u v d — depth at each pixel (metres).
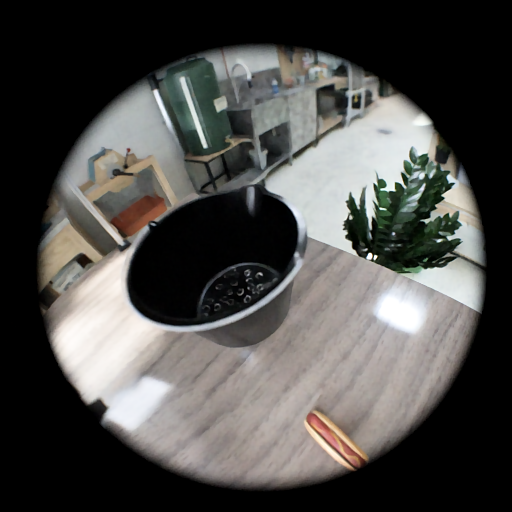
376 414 0.353
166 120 1.731
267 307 0.338
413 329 0.442
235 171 2.506
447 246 0.643
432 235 0.846
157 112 1.682
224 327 0.324
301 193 2.264
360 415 0.359
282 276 0.301
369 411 0.360
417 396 0.353
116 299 0.680
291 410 0.390
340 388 0.399
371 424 0.344
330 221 1.876
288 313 0.533
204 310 0.580
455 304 0.452
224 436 0.377
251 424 0.385
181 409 0.423
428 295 0.485
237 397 0.424
